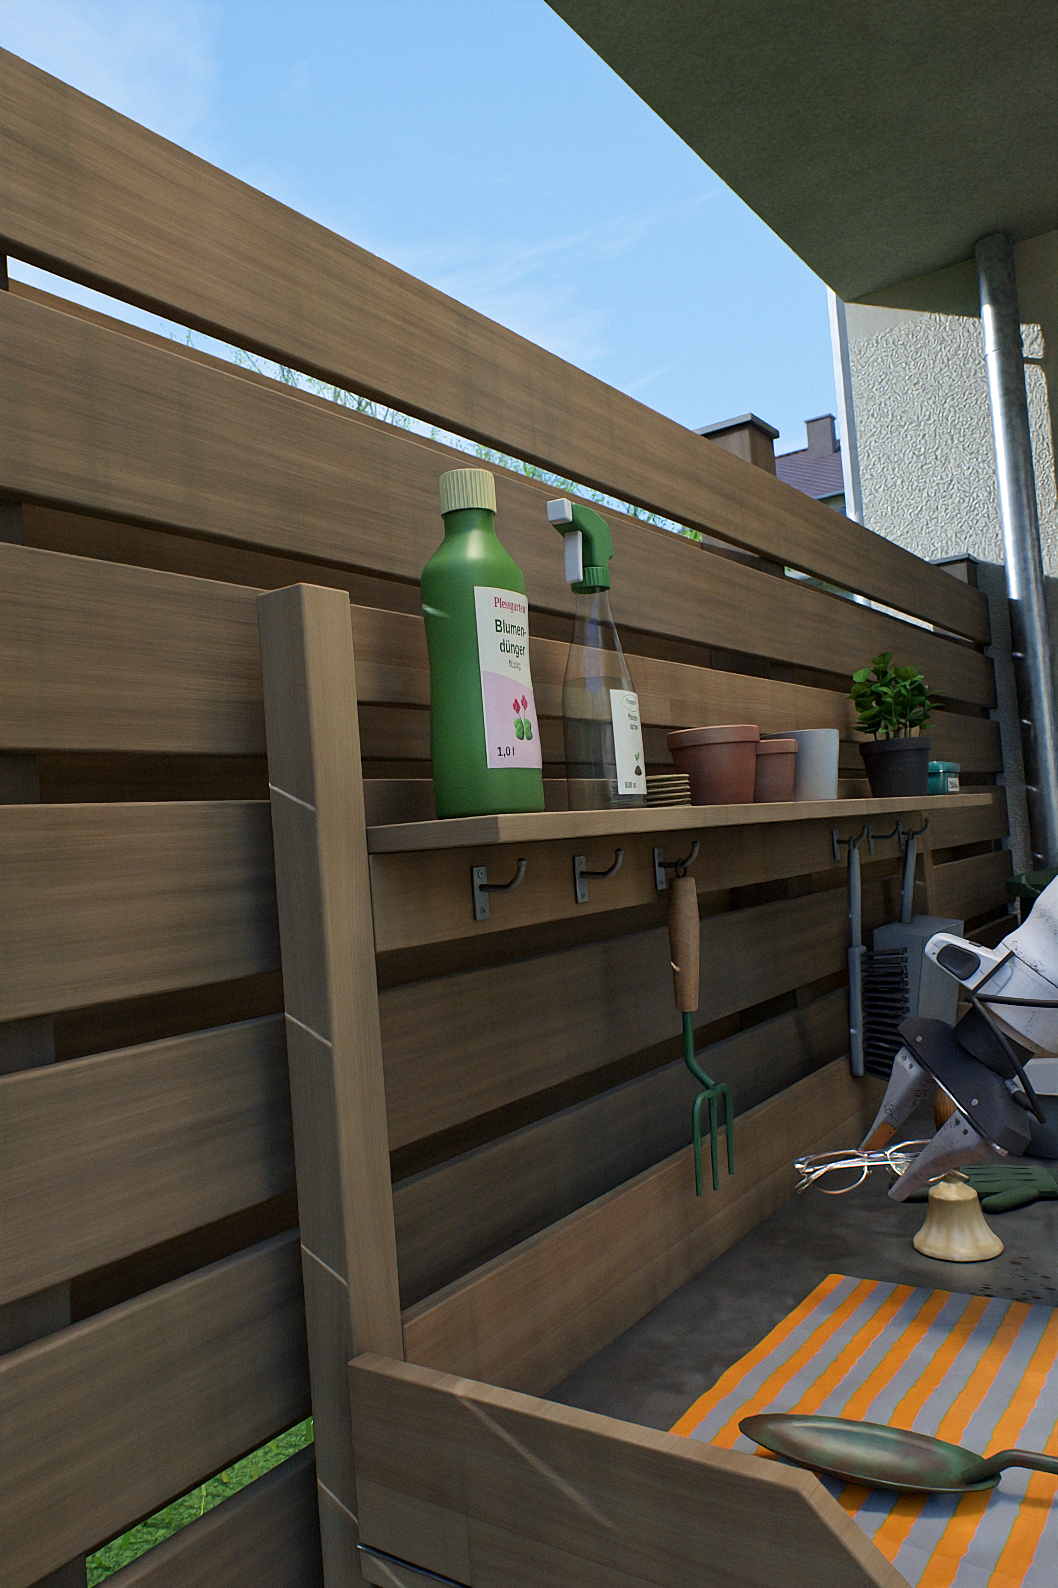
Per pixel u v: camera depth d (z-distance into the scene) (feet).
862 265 8.688
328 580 3.312
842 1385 2.736
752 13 5.892
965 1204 3.496
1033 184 7.733
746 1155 3.868
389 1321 2.399
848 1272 3.427
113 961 2.209
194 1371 2.281
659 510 4.315
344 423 2.885
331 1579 2.361
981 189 7.745
